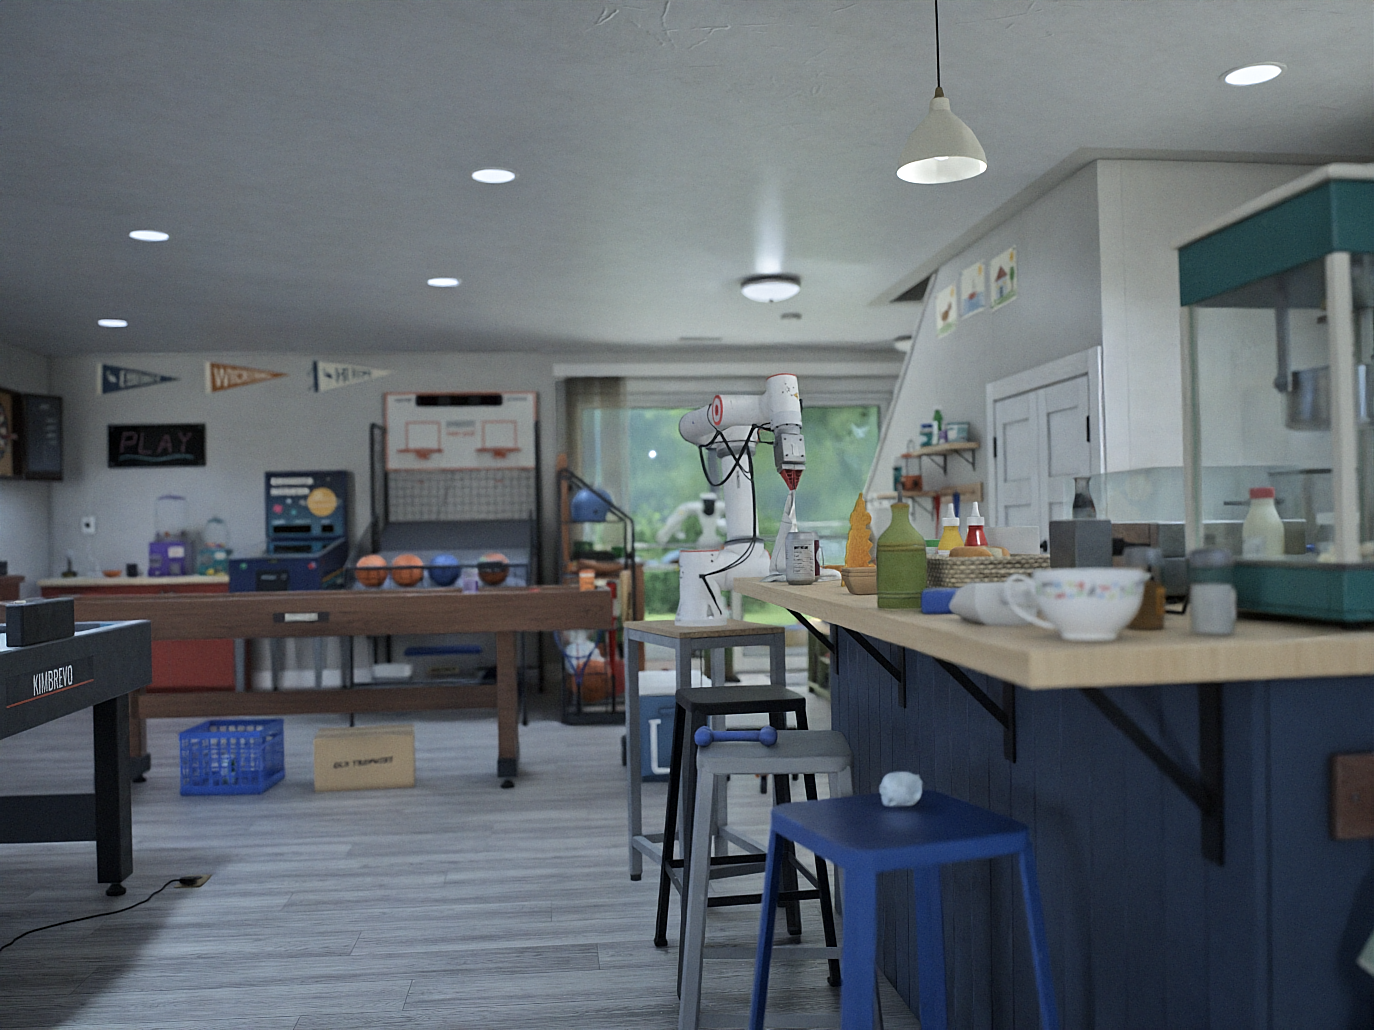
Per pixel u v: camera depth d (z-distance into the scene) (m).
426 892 3.380
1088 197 4.211
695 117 3.664
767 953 1.654
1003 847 1.461
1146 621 1.384
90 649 3.046
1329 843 1.235
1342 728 1.238
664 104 3.545
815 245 5.366
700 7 2.883
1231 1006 1.272
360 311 6.708
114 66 3.139
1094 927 1.608
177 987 2.670
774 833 1.616
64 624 2.895
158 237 4.933
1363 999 1.237
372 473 7.532
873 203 4.681
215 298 6.240
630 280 6.042
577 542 7.825
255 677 8.052
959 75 3.350
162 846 3.920
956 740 2.167
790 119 3.697
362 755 4.769
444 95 3.430
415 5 2.834
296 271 5.658
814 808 1.617
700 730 2.089
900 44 3.127
